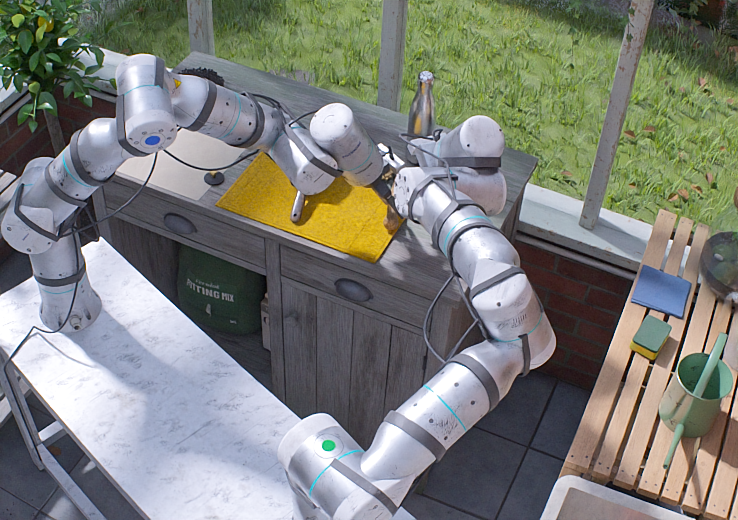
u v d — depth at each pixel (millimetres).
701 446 1866
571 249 2700
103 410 2051
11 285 3259
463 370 1532
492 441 2892
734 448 1863
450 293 2123
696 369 1918
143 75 1756
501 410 2978
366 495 1456
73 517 2619
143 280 2338
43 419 2860
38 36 2497
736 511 1752
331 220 2267
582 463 1833
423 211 1790
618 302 2748
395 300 2233
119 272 2354
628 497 1772
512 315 1517
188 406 2073
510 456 2854
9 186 2482
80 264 2133
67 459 2761
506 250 1620
